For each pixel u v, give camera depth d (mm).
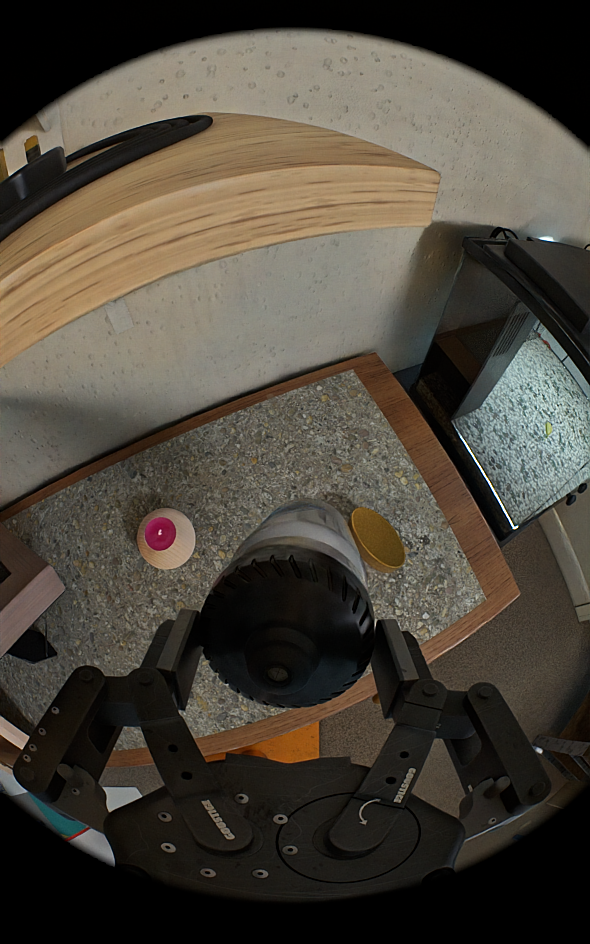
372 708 978
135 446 479
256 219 59
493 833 543
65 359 324
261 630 111
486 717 70
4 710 283
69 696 68
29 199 56
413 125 211
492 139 220
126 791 758
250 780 57
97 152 107
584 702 723
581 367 252
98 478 457
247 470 462
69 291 52
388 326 535
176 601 392
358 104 181
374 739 922
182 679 99
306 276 387
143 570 406
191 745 61
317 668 115
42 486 473
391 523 432
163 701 78
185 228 54
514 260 281
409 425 492
